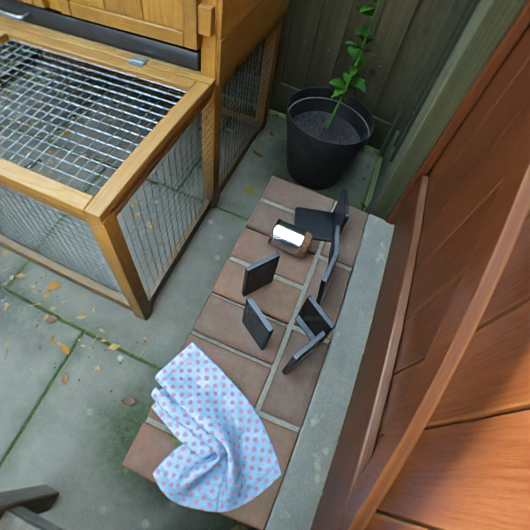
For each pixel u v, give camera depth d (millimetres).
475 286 406
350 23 1118
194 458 715
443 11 972
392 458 437
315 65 1290
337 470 606
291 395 807
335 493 563
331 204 1099
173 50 783
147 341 988
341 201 987
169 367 801
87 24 800
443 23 986
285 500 697
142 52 816
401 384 558
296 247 940
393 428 468
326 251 1010
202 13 660
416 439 429
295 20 1178
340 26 1130
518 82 522
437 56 1066
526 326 316
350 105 1247
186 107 743
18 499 613
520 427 272
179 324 1024
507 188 409
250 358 854
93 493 785
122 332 991
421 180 860
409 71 1163
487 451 298
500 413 306
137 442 719
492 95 617
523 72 516
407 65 1151
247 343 857
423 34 1049
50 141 1314
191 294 1074
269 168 1361
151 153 670
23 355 920
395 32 1078
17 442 814
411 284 709
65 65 1564
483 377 352
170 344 992
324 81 1323
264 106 1360
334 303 935
